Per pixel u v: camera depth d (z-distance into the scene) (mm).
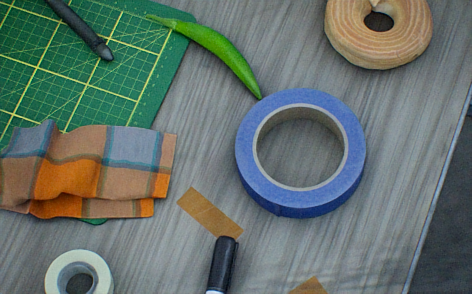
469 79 1136
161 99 1139
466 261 1905
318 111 1106
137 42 1164
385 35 1123
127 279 1074
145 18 1174
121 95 1142
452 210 1939
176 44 1161
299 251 1077
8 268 1083
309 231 1084
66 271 1059
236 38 1164
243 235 1085
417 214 1086
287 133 1123
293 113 1117
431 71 1141
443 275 1898
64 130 1130
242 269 1073
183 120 1133
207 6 1179
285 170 1108
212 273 1056
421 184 1097
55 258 1085
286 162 1111
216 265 1057
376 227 1083
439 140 1113
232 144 1121
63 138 1123
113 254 1084
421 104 1128
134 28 1170
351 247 1076
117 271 1077
